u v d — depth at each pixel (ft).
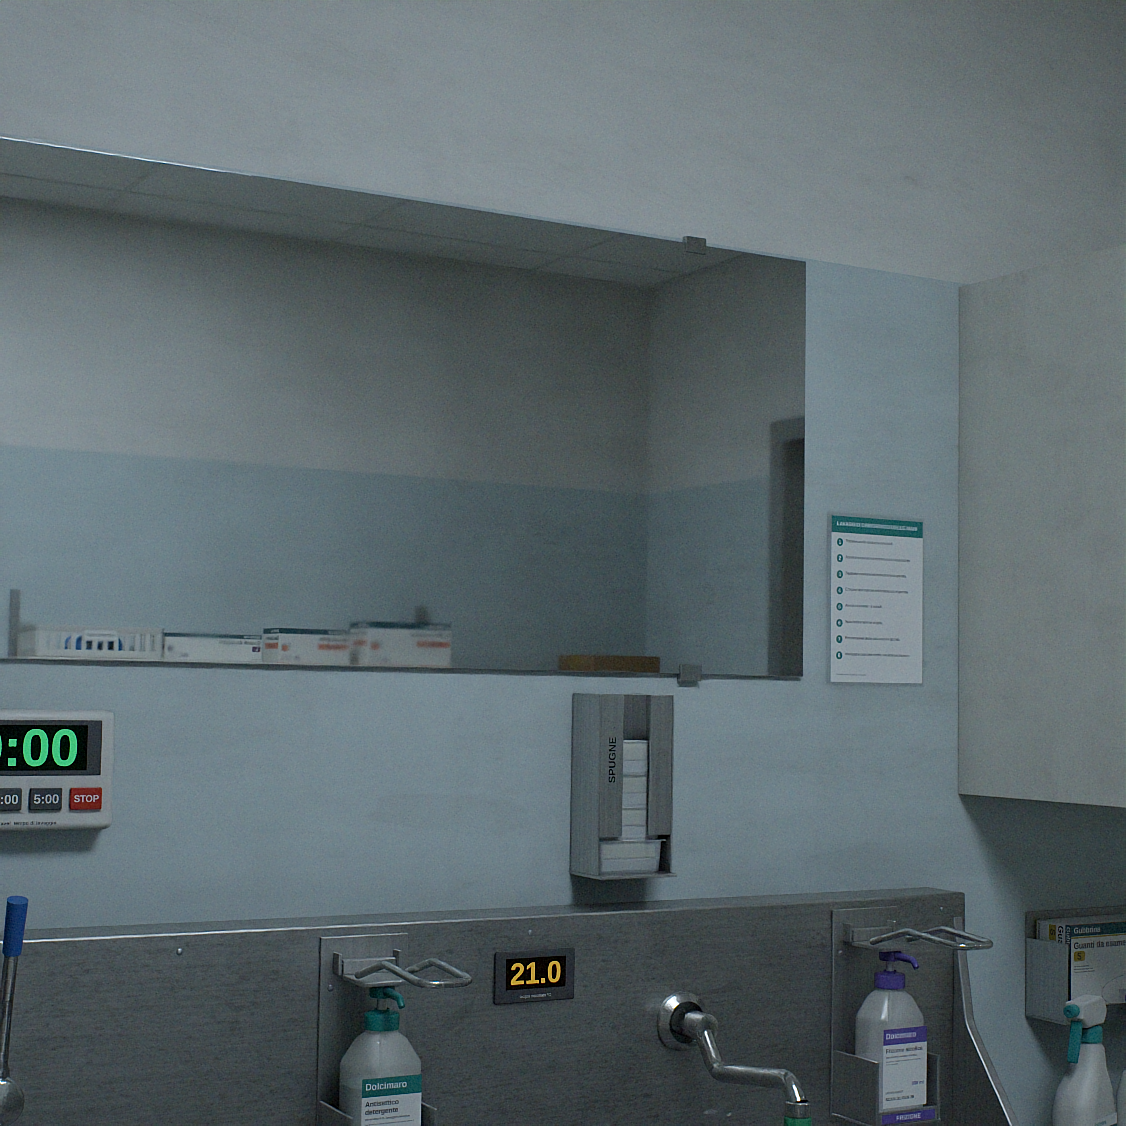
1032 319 7.821
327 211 6.749
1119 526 7.336
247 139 6.641
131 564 6.325
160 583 6.371
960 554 8.143
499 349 7.065
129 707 6.321
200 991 6.136
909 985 7.586
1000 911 8.167
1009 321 7.944
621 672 7.253
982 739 7.961
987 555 7.992
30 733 6.031
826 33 7.957
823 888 7.703
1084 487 7.512
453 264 6.989
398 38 6.956
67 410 6.246
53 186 6.263
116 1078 5.984
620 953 6.927
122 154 6.413
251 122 6.652
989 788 7.907
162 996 6.073
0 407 6.137
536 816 7.064
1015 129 8.464
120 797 6.289
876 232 8.030
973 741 8.010
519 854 7.020
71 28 6.348
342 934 6.392
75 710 6.135
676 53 7.570
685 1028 6.923
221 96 6.601
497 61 7.159
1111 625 7.346
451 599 6.909
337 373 6.735
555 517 7.145
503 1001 6.663
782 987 7.277
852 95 8.007
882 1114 7.128
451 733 6.909
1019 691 7.779
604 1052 6.871
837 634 7.791
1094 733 7.396
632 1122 6.913
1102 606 7.394
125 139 6.421
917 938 7.319
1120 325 7.383
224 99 6.606
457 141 7.055
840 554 7.821
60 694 6.209
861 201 7.999
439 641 6.876
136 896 6.297
